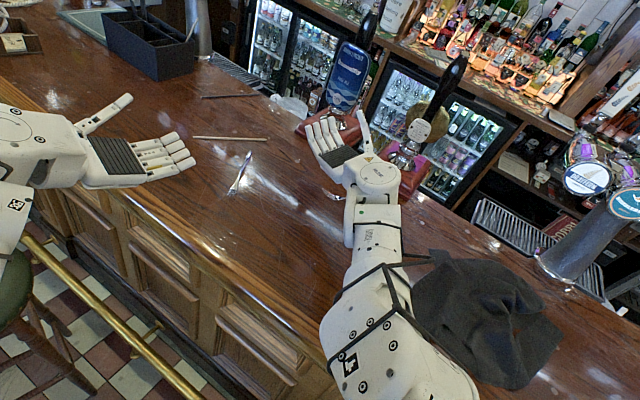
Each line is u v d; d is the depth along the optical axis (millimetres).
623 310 947
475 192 2303
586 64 2072
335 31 2228
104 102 865
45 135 378
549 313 790
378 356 289
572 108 1955
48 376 1237
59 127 398
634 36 1673
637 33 1663
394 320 306
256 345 989
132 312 1481
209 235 670
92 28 1093
